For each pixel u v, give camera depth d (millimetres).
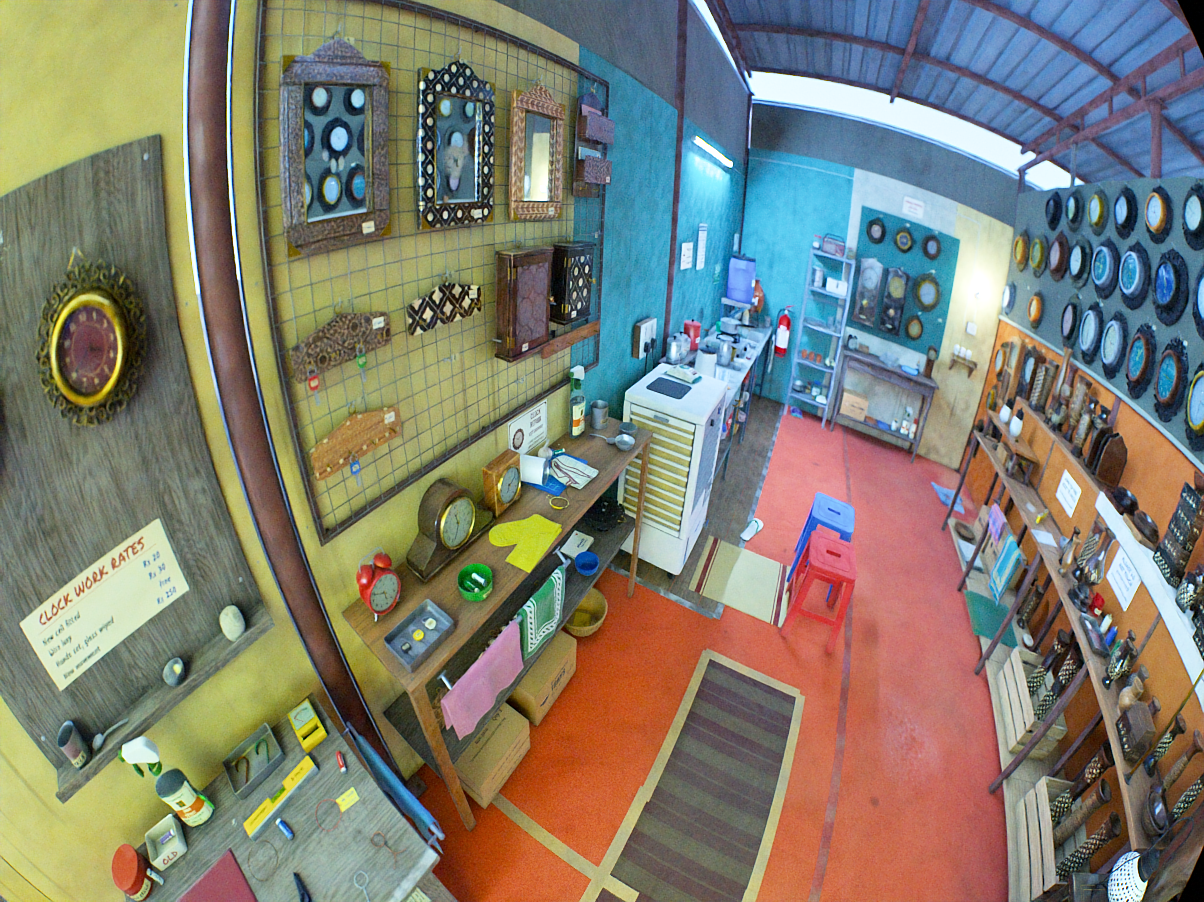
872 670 1751
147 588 476
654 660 1913
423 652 884
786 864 1096
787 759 1450
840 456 3616
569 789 1401
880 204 3211
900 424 3791
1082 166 1460
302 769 667
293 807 604
